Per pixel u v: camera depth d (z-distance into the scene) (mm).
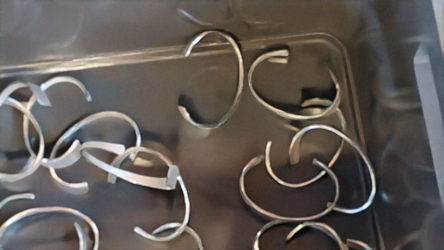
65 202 776
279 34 812
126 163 787
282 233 776
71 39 767
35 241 766
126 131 795
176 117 800
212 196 782
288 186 784
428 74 628
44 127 793
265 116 803
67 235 769
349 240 759
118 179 783
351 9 762
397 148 692
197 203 780
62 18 731
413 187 663
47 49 778
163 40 792
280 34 812
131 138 793
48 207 767
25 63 795
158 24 763
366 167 782
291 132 800
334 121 805
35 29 742
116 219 774
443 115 581
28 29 741
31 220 771
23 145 788
